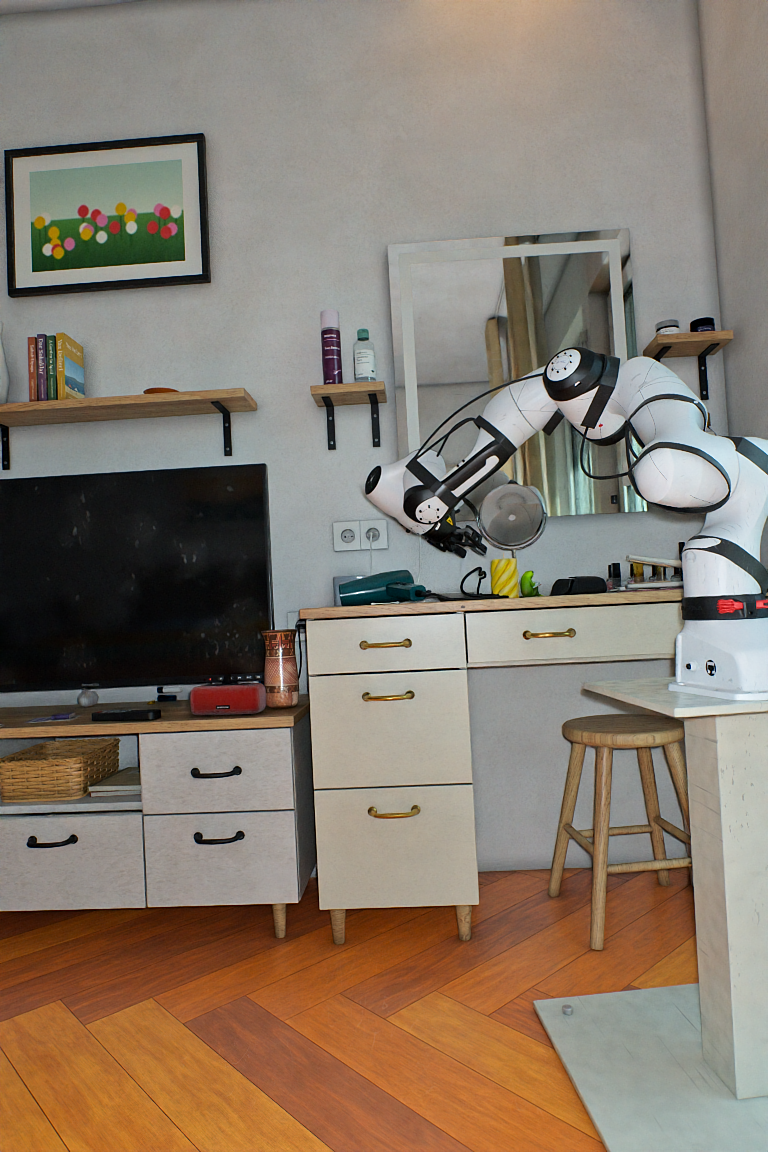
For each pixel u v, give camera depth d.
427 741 1.600
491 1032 1.268
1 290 2.143
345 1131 1.043
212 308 2.113
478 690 2.048
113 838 1.644
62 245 2.125
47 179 2.133
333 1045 1.253
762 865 1.061
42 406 1.969
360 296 2.096
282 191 2.115
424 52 2.109
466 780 1.594
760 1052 1.051
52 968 1.580
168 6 2.147
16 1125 1.084
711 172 2.050
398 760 1.601
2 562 1.895
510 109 2.093
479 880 1.968
